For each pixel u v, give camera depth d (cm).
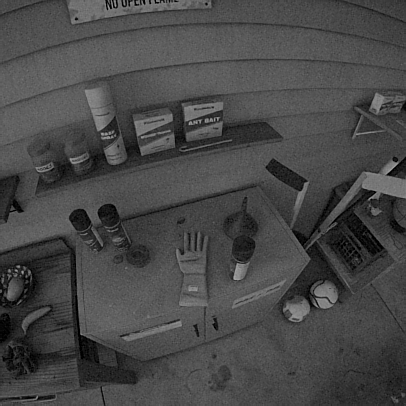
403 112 93.0
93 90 49.5
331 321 150.5
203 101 67.9
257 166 103.2
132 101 63.5
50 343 69.5
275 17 56.2
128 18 46.6
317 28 61.3
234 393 122.5
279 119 87.4
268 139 75.6
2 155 58.8
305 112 87.4
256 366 133.6
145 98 64.2
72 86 54.6
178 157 69.0
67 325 74.7
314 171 121.0
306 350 138.2
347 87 83.6
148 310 71.8
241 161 96.8
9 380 57.9
